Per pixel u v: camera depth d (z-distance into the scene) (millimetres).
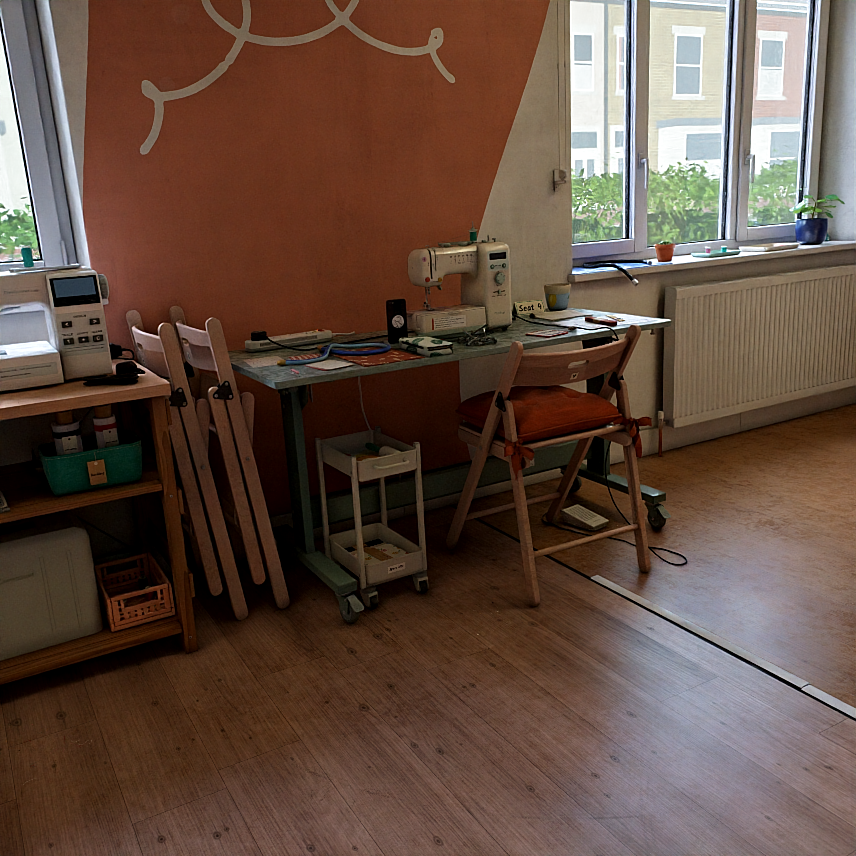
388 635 2390
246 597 2675
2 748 1981
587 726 1935
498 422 2539
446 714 2009
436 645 2322
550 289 3202
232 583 2487
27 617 2219
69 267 2210
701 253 3892
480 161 3161
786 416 4302
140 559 2801
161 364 2338
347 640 2375
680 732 1897
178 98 2598
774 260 4056
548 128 3281
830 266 4178
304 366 2394
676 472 3619
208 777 1835
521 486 2469
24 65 2585
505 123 3182
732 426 4116
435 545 2994
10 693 2209
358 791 1764
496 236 3259
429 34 2963
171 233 2664
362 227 2978
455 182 3126
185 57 2586
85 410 2639
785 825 1610
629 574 2685
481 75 3094
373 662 2254
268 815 1710
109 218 2567
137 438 2273
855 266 4206
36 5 2579
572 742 1882
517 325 2931
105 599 2336
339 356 2508
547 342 2612
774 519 3059
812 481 3422
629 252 3907
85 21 2437
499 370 3388
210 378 2635
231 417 2384
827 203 4458
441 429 3305
